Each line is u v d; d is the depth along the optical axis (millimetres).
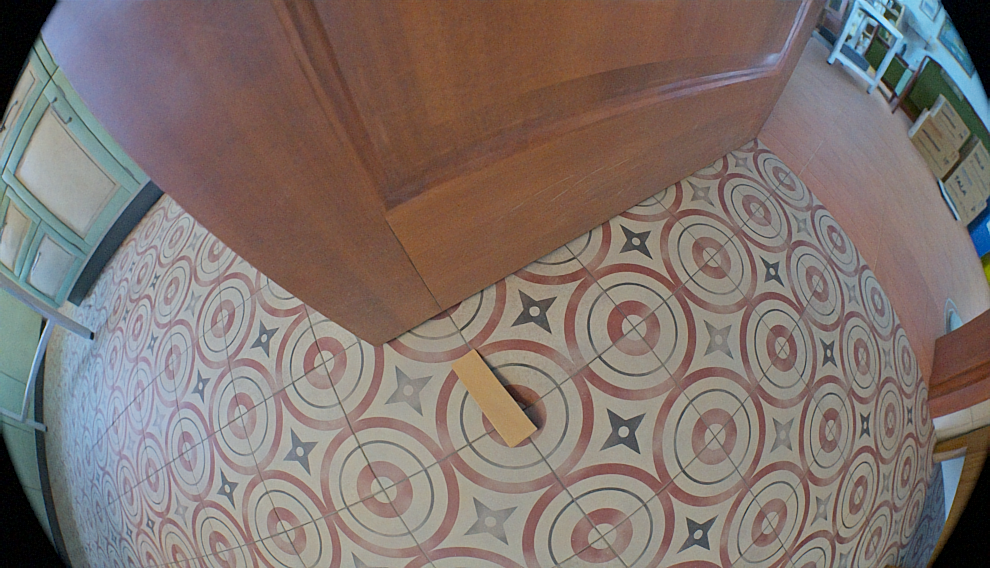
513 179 274
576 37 177
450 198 252
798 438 292
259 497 306
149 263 535
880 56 948
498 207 297
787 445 292
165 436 332
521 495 317
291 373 396
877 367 300
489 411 347
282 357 407
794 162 542
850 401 292
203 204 126
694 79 286
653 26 190
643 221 475
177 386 381
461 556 282
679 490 297
